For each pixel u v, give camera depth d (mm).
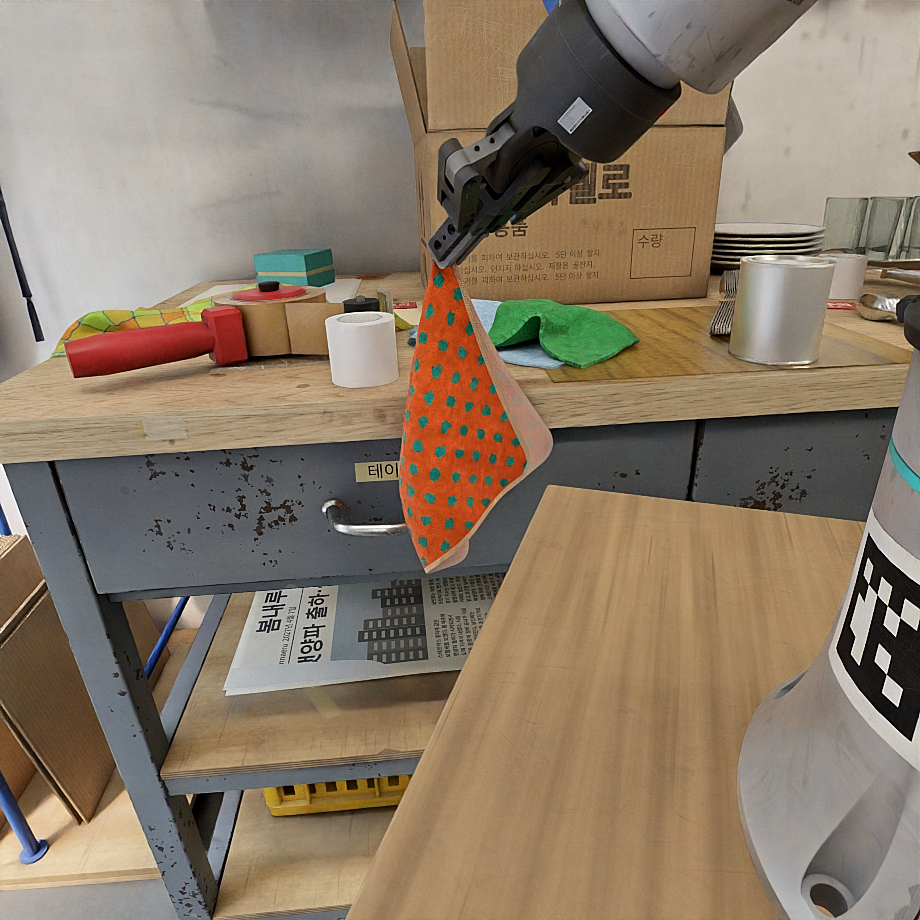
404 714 720
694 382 491
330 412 474
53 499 514
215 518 535
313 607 902
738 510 362
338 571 568
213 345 548
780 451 559
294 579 568
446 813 194
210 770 659
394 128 1045
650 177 734
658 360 538
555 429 530
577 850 182
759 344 515
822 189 1149
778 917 162
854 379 503
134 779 653
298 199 1077
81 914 888
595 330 576
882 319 656
